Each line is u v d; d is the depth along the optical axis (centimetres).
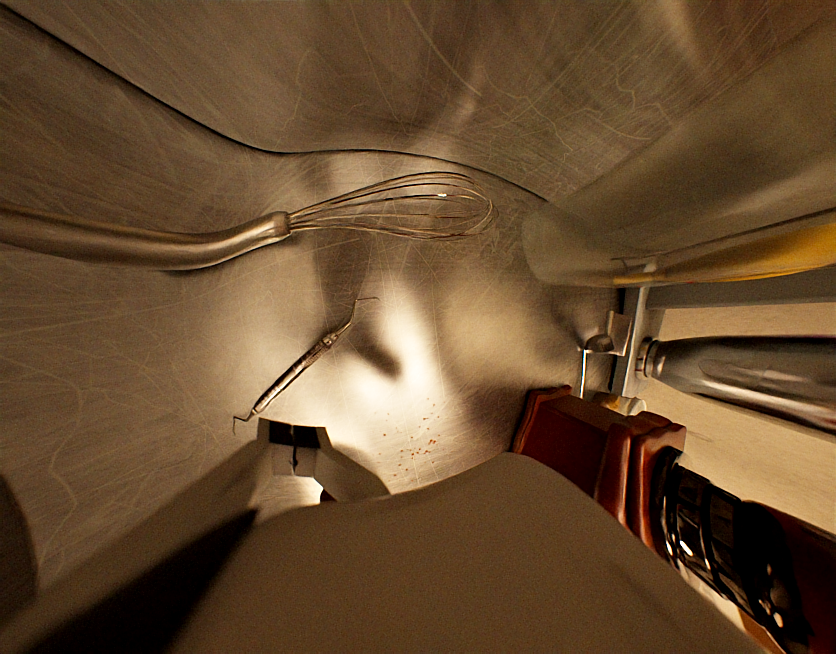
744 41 10.1
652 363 34.8
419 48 6.5
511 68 7.3
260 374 11.6
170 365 9.0
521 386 20.7
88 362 8.3
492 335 18.2
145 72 7.7
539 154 11.5
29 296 7.9
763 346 29.0
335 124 8.6
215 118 8.2
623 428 10.6
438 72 7.0
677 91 10.1
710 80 10.3
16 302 7.8
